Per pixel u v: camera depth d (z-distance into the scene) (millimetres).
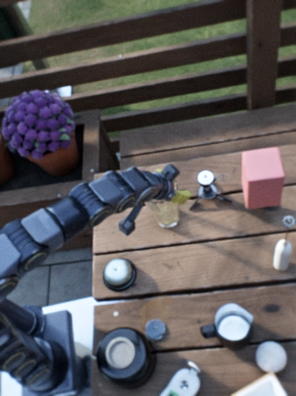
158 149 1624
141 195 697
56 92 2477
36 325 992
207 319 983
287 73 1686
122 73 1651
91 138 1637
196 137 1616
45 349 898
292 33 1524
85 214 609
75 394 1040
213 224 1093
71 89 2497
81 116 1701
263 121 1590
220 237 1074
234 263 1034
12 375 794
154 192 727
